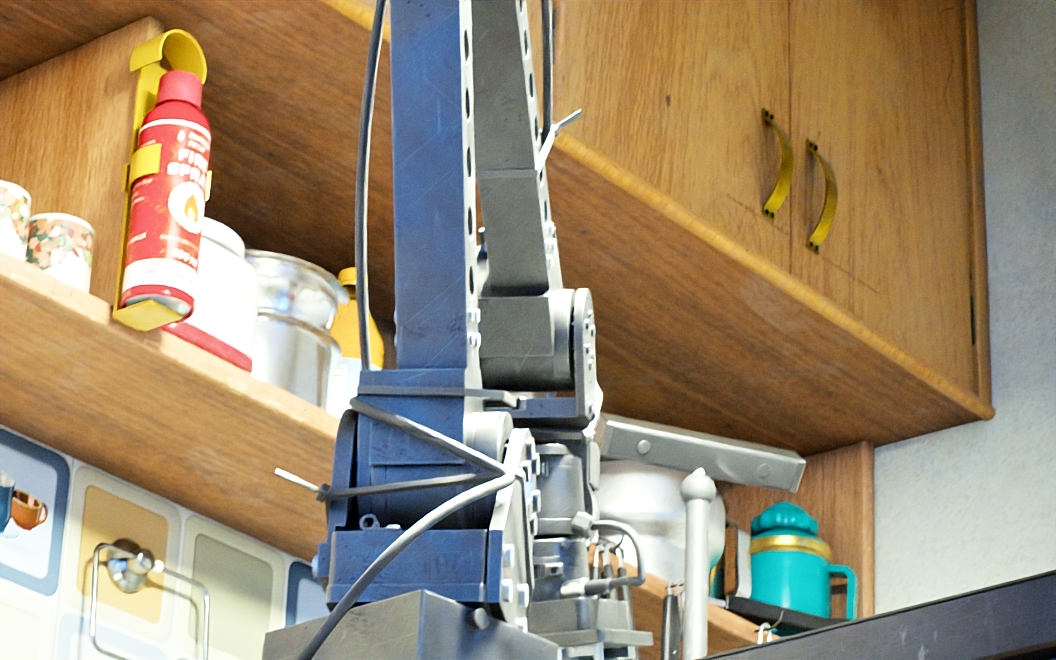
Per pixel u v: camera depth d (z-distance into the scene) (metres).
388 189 3.105
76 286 2.679
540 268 1.651
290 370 2.948
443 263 1.366
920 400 3.492
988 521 3.474
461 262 1.364
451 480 1.325
